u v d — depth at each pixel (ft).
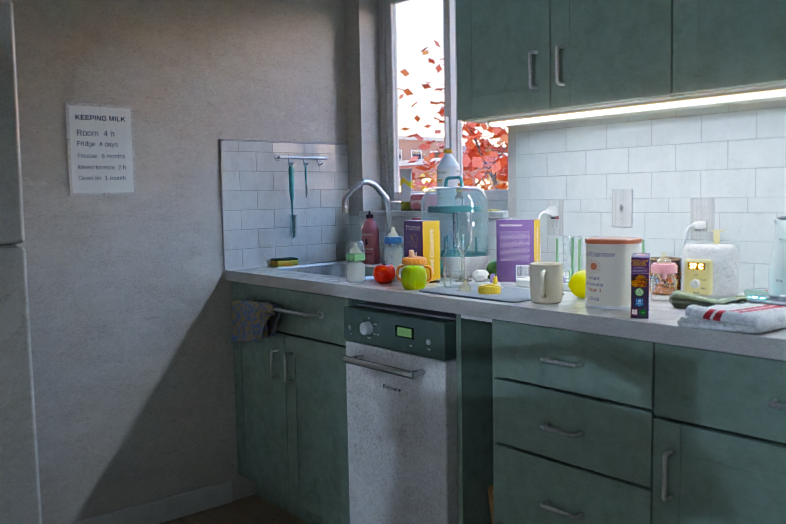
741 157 6.579
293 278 8.494
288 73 10.140
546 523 6.068
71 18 8.332
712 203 6.802
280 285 8.703
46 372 8.347
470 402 6.874
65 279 8.431
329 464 8.330
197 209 9.402
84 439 8.647
